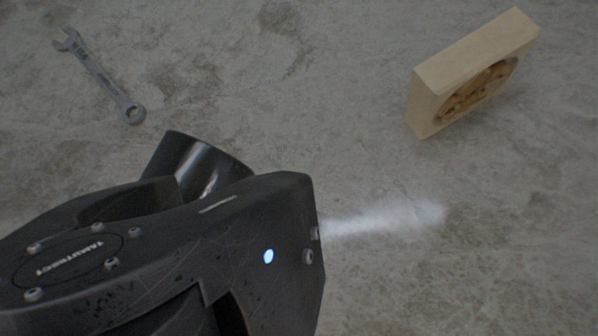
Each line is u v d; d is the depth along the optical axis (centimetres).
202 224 11.2
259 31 43.2
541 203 31.8
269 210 12.8
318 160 36.8
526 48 28.5
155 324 9.3
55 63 47.5
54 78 46.8
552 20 36.9
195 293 10.4
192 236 10.6
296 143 37.8
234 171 31.0
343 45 40.5
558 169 32.4
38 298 8.8
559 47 35.9
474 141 34.5
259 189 14.0
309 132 38.0
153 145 41.0
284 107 39.4
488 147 34.1
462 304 30.5
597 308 28.8
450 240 32.2
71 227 12.5
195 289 10.5
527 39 27.4
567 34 36.1
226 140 39.5
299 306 14.9
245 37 43.3
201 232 10.8
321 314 32.3
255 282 12.4
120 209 16.1
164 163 29.9
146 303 9.6
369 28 40.5
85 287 8.9
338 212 34.8
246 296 12.2
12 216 41.4
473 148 34.3
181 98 42.3
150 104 42.8
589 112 33.5
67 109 44.8
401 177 34.7
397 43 39.3
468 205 32.9
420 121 32.7
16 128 45.3
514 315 29.6
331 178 36.0
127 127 42.4
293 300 14.5
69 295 8.7
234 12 44.8
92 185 40.8
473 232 32.1
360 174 35.6
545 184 32.2
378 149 36.0
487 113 35.1
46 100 45.9
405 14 40.2
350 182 35.5
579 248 30.3
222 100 41.2
